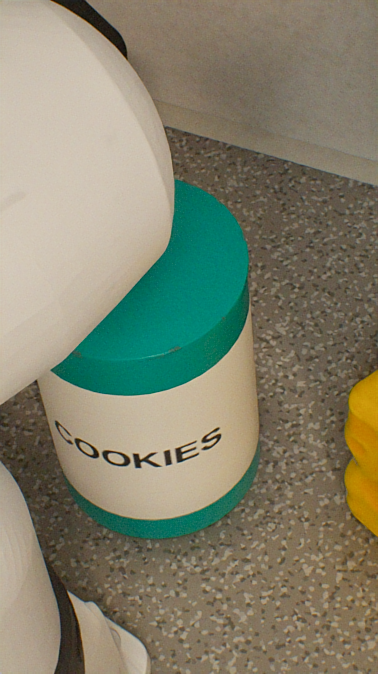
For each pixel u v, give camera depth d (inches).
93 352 25.10
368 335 32.21
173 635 28.53
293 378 31.73
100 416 26.52
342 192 34.62
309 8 32.12
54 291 16.09
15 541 20.04
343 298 32.85
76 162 15.99
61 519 30.20
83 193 16.05
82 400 26.34
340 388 31.48
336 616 28.48
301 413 31.20
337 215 34.23
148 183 16.65
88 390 25.99
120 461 27.57
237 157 35.53
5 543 19.84
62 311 16.34
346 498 29.41
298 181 34.93
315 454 30.59
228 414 27.50
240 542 29.56
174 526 29.36
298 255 33.65
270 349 32.21
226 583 29.07
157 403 26.09
